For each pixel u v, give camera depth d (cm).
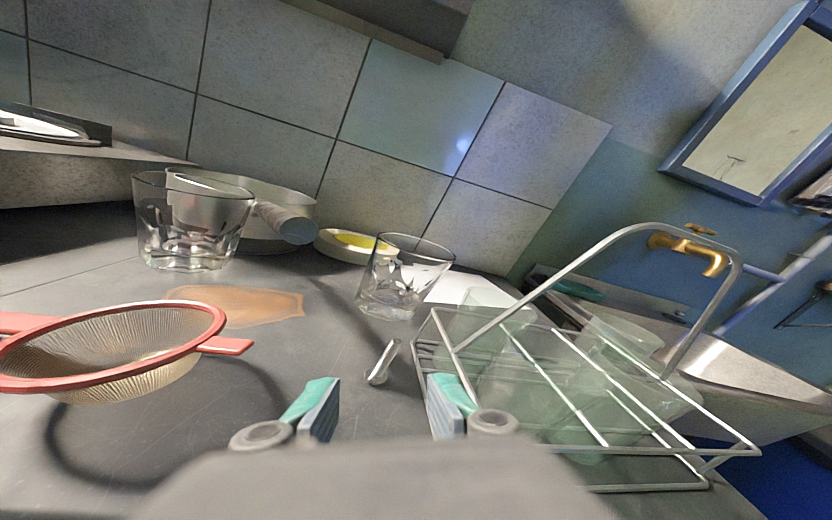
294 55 41.8
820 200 54.1
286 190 42.4
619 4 42.2
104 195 30.1
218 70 42.0
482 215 54.9
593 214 57.2
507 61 44.5
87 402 11.8
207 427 12.9
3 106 42.2
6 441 10.3
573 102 47.7
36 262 20.3
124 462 10.8
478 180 51.8
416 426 16.4
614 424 22.3
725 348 56.5
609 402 25.3
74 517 9.1
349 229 54.4
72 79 41.3
